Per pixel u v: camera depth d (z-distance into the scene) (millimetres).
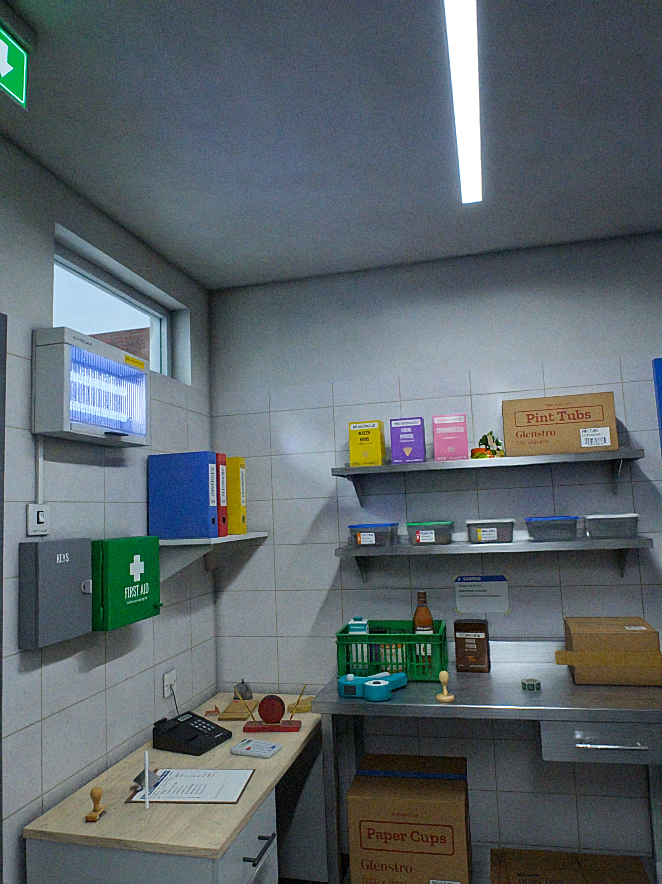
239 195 2088
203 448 2802
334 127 1736
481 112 1652
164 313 2719
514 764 2439
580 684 2101
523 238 2526
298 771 2604
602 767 2363
